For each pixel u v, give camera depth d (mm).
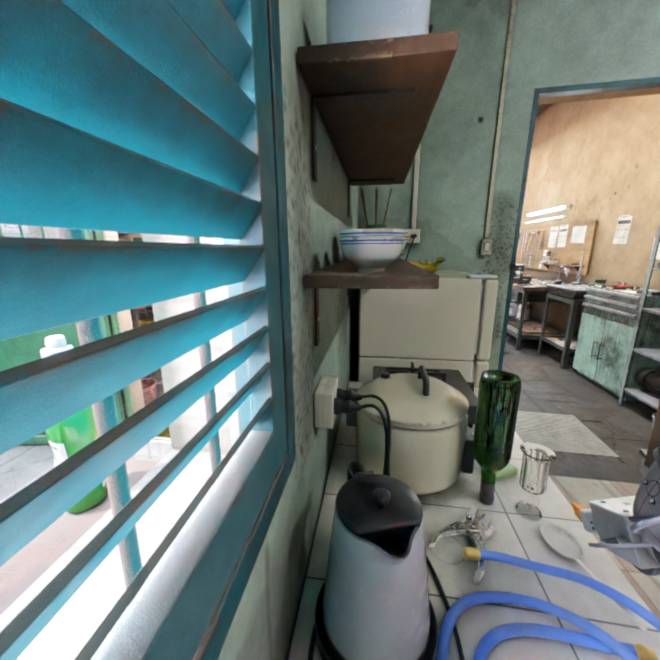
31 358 2237
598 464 2126
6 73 119
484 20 1540
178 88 217
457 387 1143
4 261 106
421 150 1699
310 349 584
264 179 329
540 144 5470
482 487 734
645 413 2770
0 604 322
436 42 405
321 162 641
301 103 471
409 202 1765
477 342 1353
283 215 390
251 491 318
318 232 630
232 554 279
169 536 196
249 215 313
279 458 409
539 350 4283
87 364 137
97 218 159
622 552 438
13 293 116
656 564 414
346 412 630
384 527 414
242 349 290
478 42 1562
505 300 1816
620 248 3601
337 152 820
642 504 301
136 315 3493
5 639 110
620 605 513
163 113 187
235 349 275
